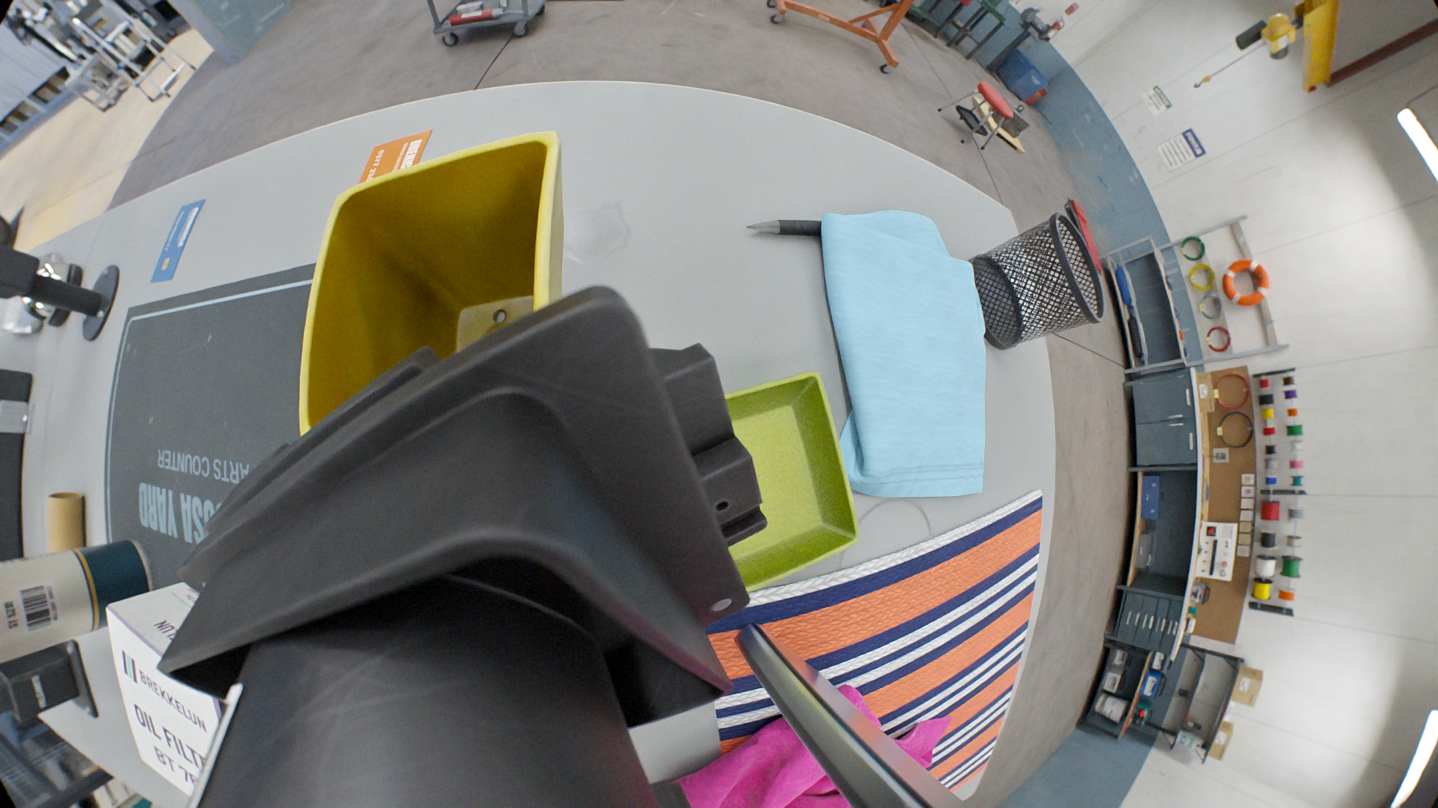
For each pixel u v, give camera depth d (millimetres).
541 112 169
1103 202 2474
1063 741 1717
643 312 173
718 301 183
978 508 216
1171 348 1910
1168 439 1703
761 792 126
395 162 138
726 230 189
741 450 76
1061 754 1564
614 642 61
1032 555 231
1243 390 1077
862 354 181
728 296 185
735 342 183
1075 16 1394
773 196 200
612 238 173
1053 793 1173
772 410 177
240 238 92
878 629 182
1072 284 144
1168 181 1505
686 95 197
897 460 179
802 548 166
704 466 74
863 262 190
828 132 223
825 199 210
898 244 200
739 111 205
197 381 74
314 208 118
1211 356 1424
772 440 176
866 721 106
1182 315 1726
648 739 143
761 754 144
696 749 148
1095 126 2171
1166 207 1635
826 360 194
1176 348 1845
